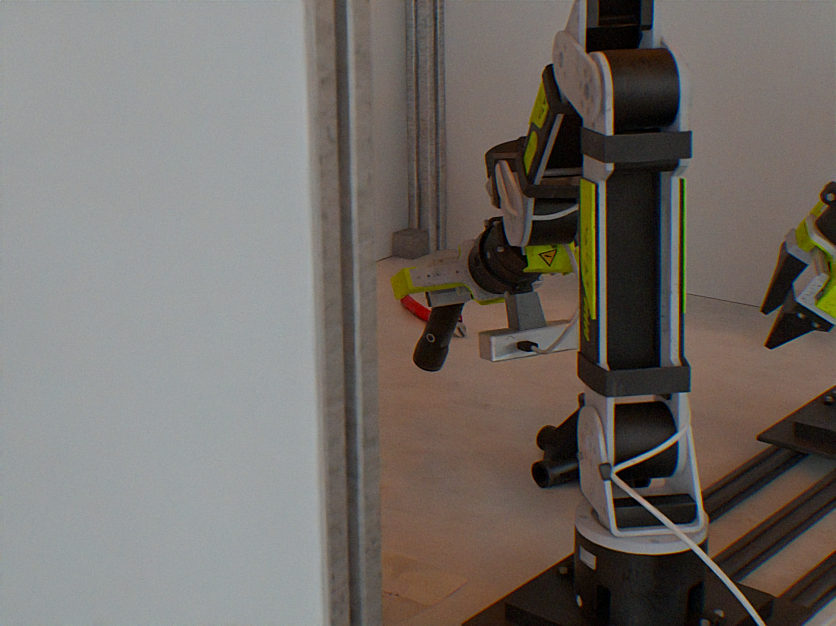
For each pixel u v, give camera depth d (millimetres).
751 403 1591
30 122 793
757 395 1612
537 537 1320
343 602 720
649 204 1103
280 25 651
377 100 2148
